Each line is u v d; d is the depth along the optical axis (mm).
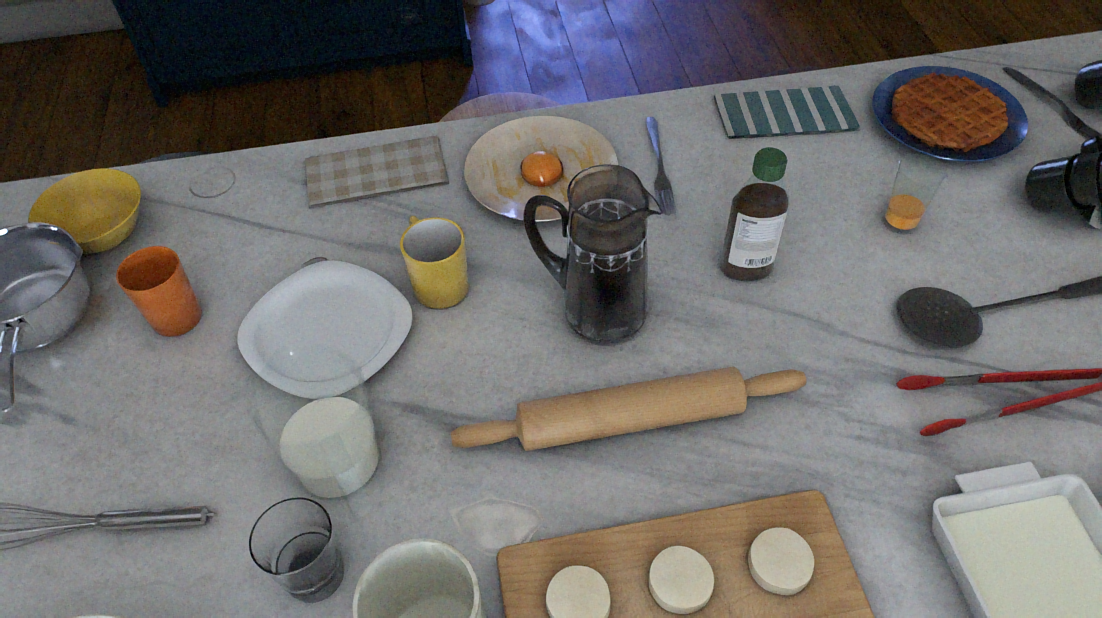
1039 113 1347
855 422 1007
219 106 2889
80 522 954
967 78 1358
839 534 899
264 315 1110
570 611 834
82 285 1109
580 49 3038
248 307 1142
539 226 1222
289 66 2862
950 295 1117
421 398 1045
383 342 1086
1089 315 1096
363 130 2790
